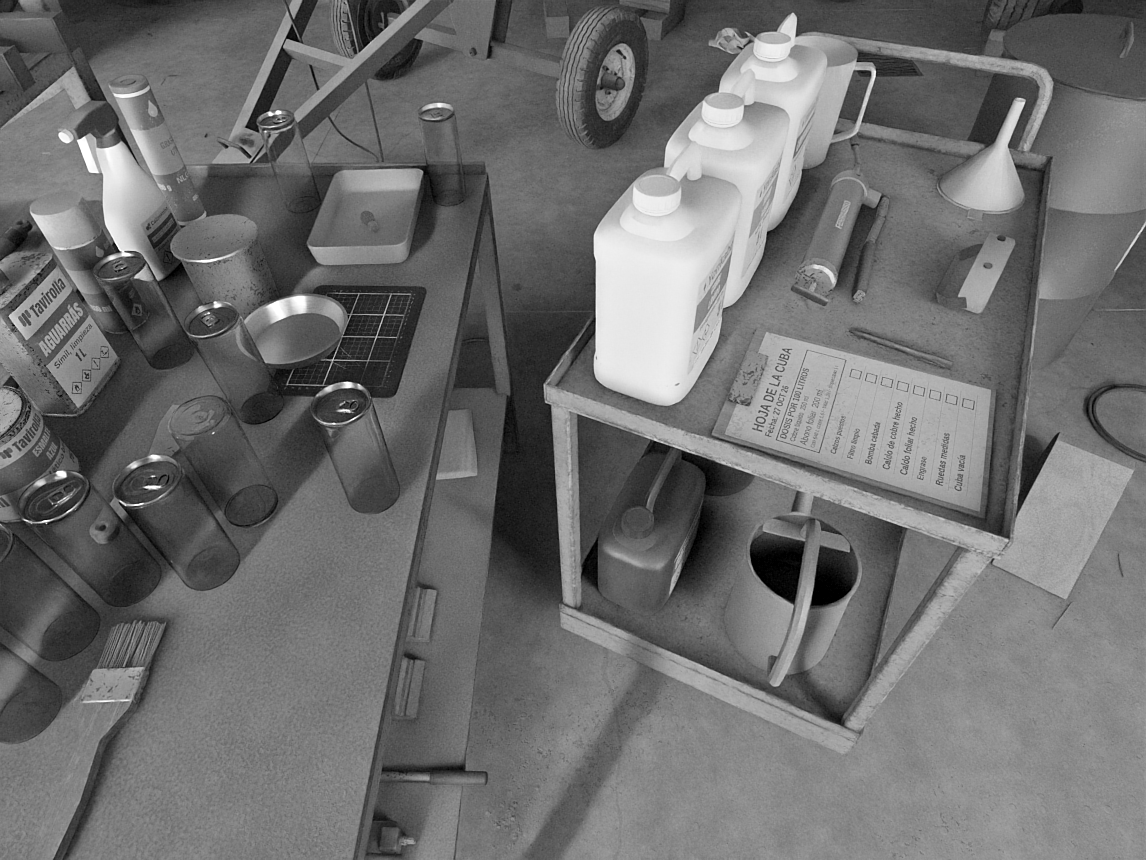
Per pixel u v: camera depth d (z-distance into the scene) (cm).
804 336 103.5
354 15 316.5
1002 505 83.3
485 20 293.9
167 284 114.8
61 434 93.7
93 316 109.8
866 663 130.8
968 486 84.6
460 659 130.7
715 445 87.1
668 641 134.4
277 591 77.7
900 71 346.9
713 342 98.4
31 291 86.6
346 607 76.3
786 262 115.5
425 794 115.7
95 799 64.2
